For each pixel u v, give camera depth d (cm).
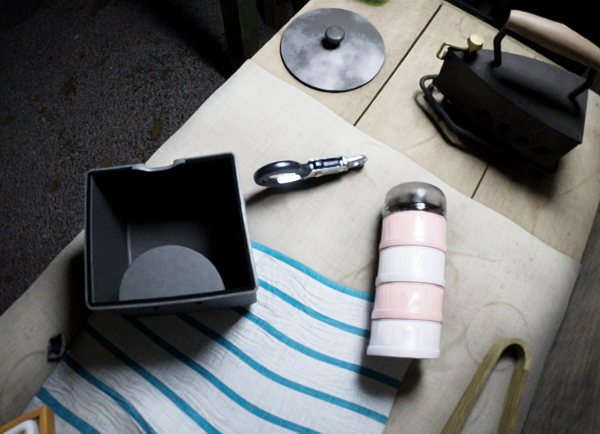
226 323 44.5
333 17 73.5
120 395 37.8
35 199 130.8
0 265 115.2
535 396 40.8
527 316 45.2
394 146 60.9
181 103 158.1
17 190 131.9
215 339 43.3
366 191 55.7
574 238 52.3
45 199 131.3
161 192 47.6
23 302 43.6
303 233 52.0
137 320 43.7
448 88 60.5
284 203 54.3
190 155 57.6
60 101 155.3
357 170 57.4
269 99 63.4
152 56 170.3
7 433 31.9
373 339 39.9
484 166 59.3
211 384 40.0
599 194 56.3
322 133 60.5
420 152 60.5
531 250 50.5
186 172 45.4
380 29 73.8
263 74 66.7
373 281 48.5
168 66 167.4
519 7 196.1
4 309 107.3
